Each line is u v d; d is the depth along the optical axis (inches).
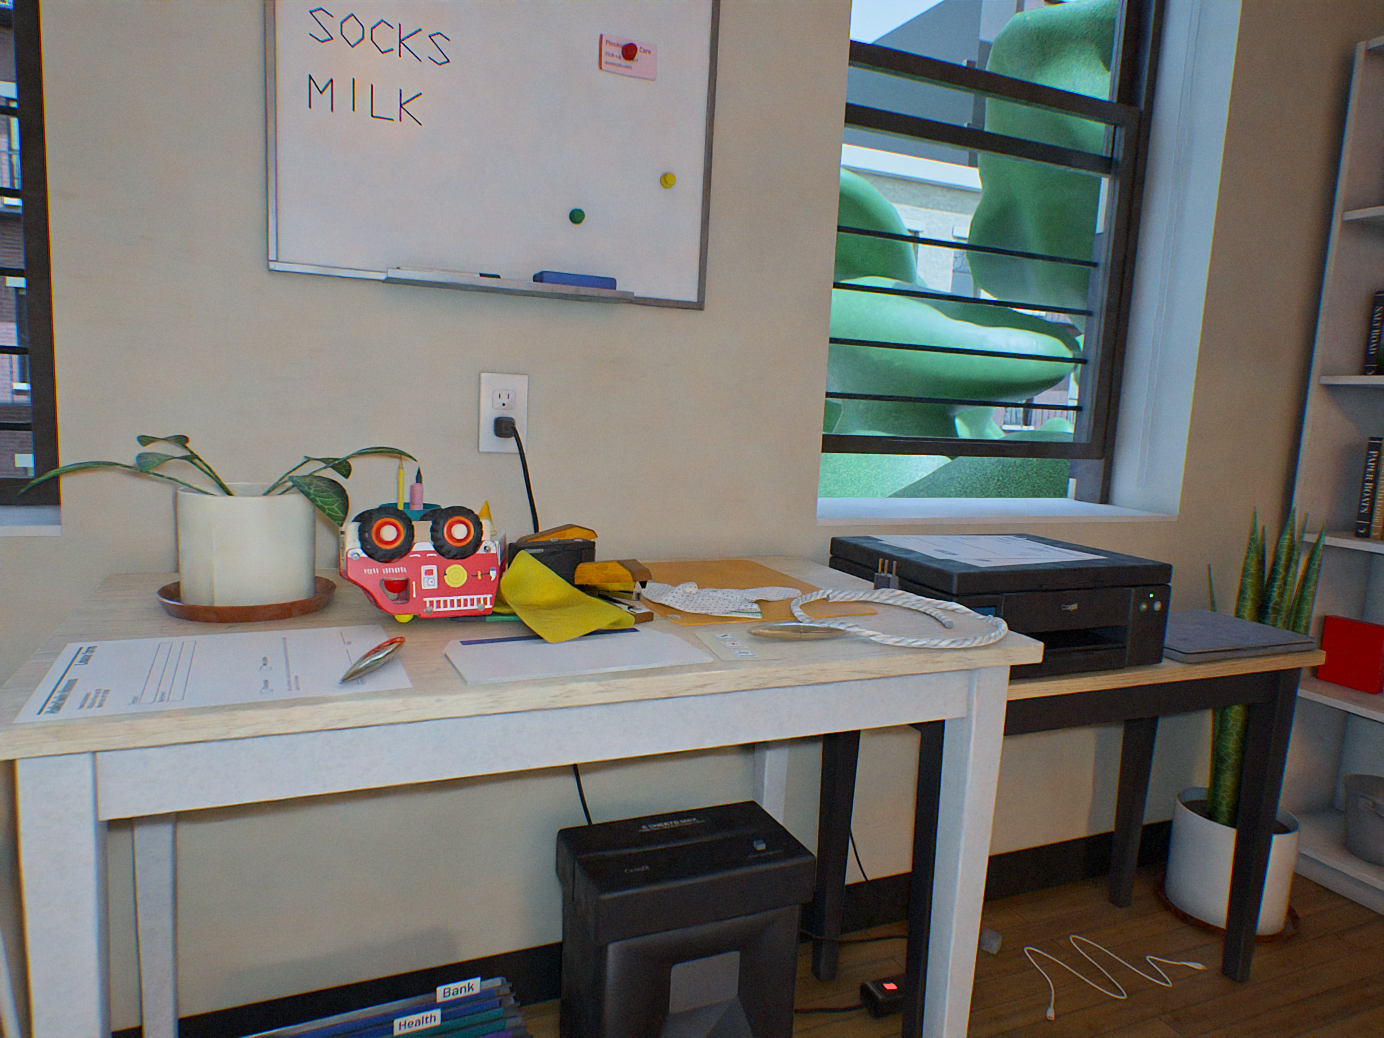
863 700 38.02
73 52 41.52
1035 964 64.24
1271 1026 58.99
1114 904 72.87
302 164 45.65
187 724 26.51
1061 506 77.42
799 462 59.88
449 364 50.11
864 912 67.50
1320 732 83.96
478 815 54.53
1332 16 73.79
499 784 54.78
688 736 34.92
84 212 42.55
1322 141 75.44
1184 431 74.41
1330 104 75.18
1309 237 76.49
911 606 45.31
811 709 37.04
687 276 54.66
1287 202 74.82
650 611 42.13
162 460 32.80
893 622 42.30
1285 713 60.75
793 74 55.77
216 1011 50.01
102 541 44.74
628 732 33.88
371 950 53.10
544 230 50.89
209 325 45.24
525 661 32.85
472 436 51.17
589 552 45.17
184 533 37.18
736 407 57.47
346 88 45.94
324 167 46.06
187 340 44.96
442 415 50.35
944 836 41.96
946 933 41.97
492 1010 42.14
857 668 35.86
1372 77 73.96
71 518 44.09
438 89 47.66
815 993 60.06
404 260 48.20
